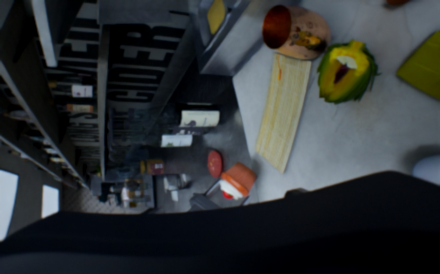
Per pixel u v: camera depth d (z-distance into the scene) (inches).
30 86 31.56
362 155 11.42
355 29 12.57
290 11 12.81
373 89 11.24
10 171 75.05
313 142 15.38
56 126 52.33
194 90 39.18
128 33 34.19
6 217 71.53
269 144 19.71
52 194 143.71
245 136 24.65
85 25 31.21
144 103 56.68
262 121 20.85
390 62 10.32
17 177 82.45
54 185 152.05
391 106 10.13
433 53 8.29
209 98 33.45
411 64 8.94
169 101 53.01
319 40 13.25
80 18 29.86
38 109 36.38
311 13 13.30
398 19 9.96
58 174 104.15
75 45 34.56
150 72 44.61
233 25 20.10
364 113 11.69
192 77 40.43
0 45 20.56
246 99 24.27
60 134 56.78
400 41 9.85
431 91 8.27
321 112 15.01
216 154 29.68
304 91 16.38
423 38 9.00
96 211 182.72
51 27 17.17
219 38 22.52
